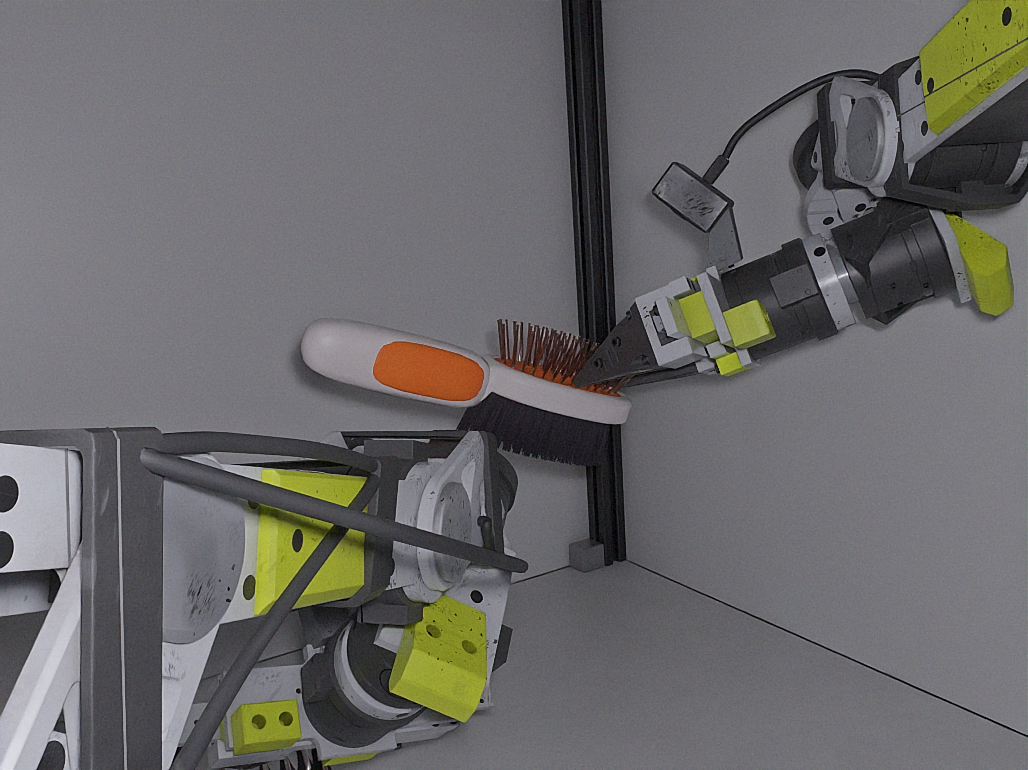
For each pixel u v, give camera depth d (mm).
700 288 537
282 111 798
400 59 850
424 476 373
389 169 857
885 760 638
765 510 841
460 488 386
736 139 551
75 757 177
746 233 811
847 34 694
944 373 668
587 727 705
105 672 173
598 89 937
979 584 669
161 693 190
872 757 643
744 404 844
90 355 738
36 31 691
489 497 426
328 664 467
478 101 899
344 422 863
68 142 711
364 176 845
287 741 469
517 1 909
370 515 227
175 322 771
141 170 742
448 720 537
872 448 732
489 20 895
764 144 778
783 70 750
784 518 823
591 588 964
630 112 916
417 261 884
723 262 551
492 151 914
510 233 936
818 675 759
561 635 861
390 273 870
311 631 518
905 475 709
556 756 670
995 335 631
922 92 415
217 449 207
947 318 660
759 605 866
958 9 618
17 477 168
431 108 873
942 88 387
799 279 517
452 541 254
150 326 760
